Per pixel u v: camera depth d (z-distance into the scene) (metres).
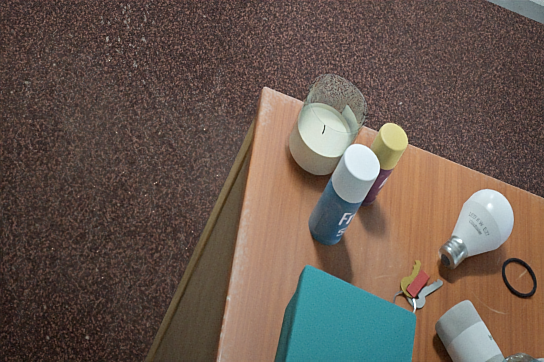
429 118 2.601
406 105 2.602
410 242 1.326
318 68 2.583
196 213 2.245
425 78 2.674
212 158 2.337
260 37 2.583
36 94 2.292
